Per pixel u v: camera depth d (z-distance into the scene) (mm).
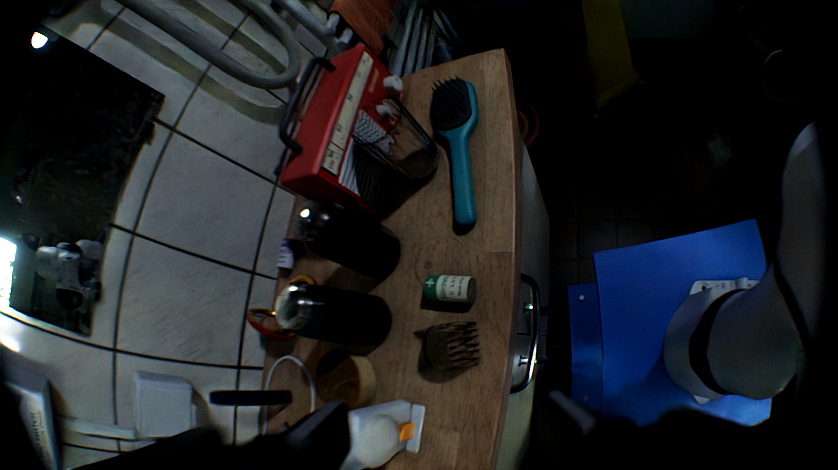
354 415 221
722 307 179
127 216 269
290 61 432
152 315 293
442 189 355
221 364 374
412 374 303
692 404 241
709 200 705
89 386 187
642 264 356
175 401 264
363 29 526
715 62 705
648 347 316
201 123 360
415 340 314
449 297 286
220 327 383
